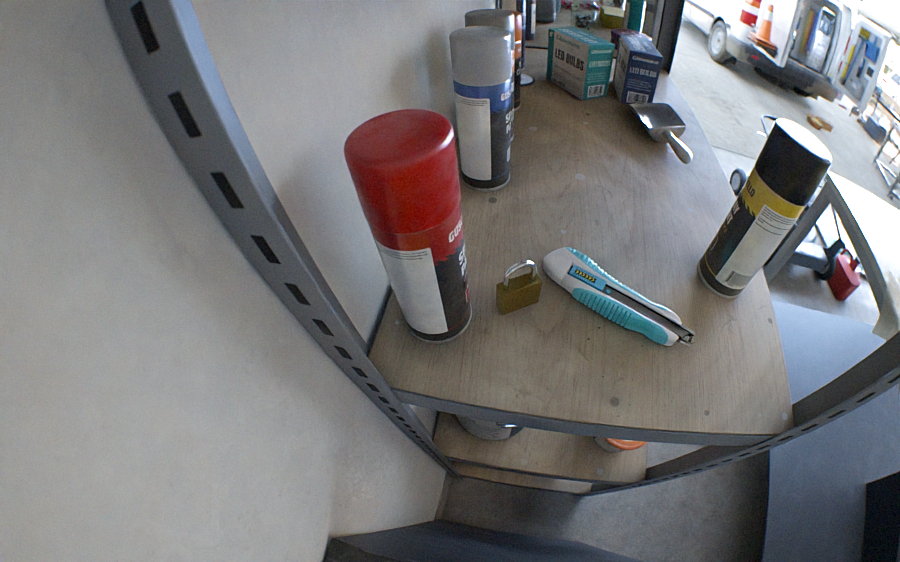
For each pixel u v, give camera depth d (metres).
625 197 0.428
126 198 0.091
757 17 2.291
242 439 0.173
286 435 0.218
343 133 0.238
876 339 0.909
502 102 0.350
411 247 0.220
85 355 0.078
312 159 0.210
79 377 0.074
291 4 0.144
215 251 0.145
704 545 0.837
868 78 1.587
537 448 0.656
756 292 0.331
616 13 0.925
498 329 0.333
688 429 0.259
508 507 1.026
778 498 0.700
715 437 0.258
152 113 0.092
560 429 0.302
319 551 0.264
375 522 0.415
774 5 1.899
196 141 0.101
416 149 0.172
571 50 0.543
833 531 0.548
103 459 0.080
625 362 0.303
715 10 3.048
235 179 0.115
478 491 1.065
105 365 0.087
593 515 0.978
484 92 0.333
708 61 3.433
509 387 0.300
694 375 0.287
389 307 0.356
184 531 0.118
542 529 0.972
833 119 2.846
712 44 3.426
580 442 0.654
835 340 0.963
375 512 0.412
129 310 0.099
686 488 0.976
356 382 0.309
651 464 1.050
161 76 0.076
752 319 0.312
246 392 0.177
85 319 0.078
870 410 0.746
